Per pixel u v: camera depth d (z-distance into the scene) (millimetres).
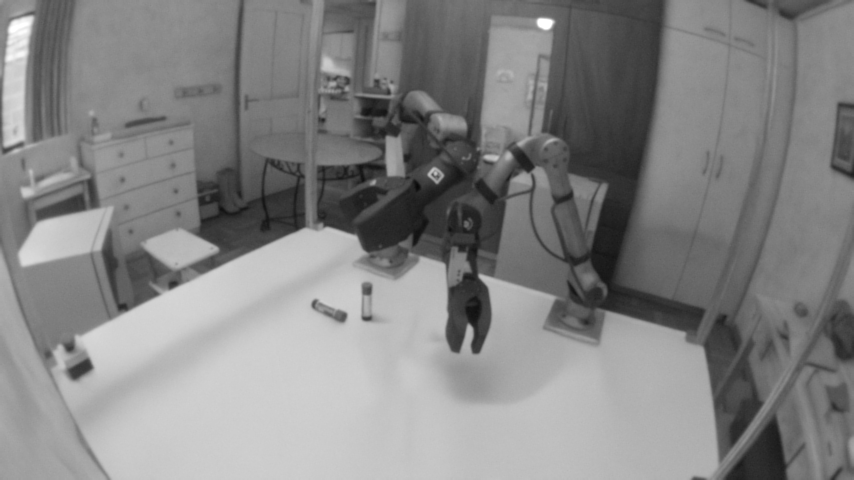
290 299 953
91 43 1875
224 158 3503
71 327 1267
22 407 125
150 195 2418
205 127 3194
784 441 594
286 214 3525
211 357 711
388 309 962
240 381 667
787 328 832
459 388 727
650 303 2548
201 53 2883
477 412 670
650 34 1961
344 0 3480
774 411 354
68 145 1978
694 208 2199
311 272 1091
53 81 1617
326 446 565
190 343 735
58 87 1713
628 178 2324
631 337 906
